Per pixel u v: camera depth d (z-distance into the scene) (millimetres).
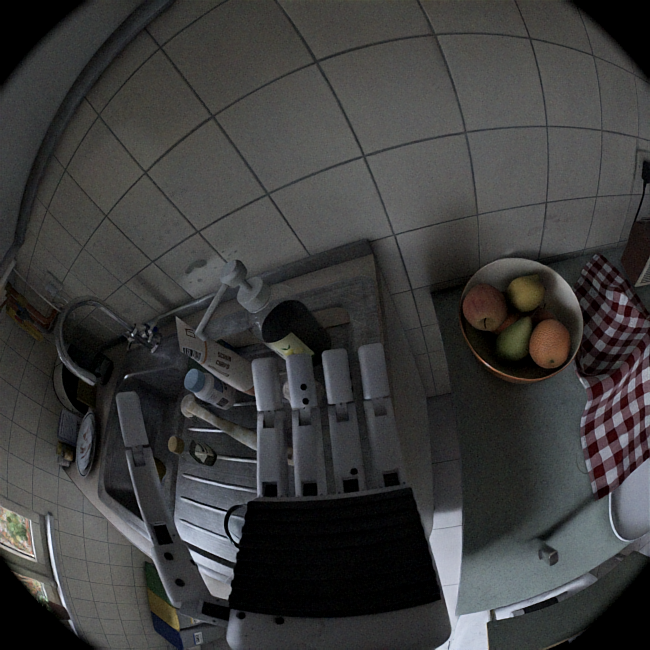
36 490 403
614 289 301
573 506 199
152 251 453
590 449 231
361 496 98
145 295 568
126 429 101
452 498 838
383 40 174
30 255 391
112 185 314
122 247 435
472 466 333
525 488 268
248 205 388
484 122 246
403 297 567
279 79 225
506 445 324
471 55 165
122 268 485
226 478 337
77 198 311
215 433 391
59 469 592
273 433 134
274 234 437
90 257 444
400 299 573
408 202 378
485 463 326
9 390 458
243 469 336
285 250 468
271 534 81
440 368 870
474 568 227
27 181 211
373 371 142
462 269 489
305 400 140
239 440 339
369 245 438
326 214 404
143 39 120
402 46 177
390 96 241
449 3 101
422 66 198
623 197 240
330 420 137
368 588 54
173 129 262
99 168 278
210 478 347
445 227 410
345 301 417
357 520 86
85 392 636
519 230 390
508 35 114
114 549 628
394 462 117
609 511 134
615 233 321
